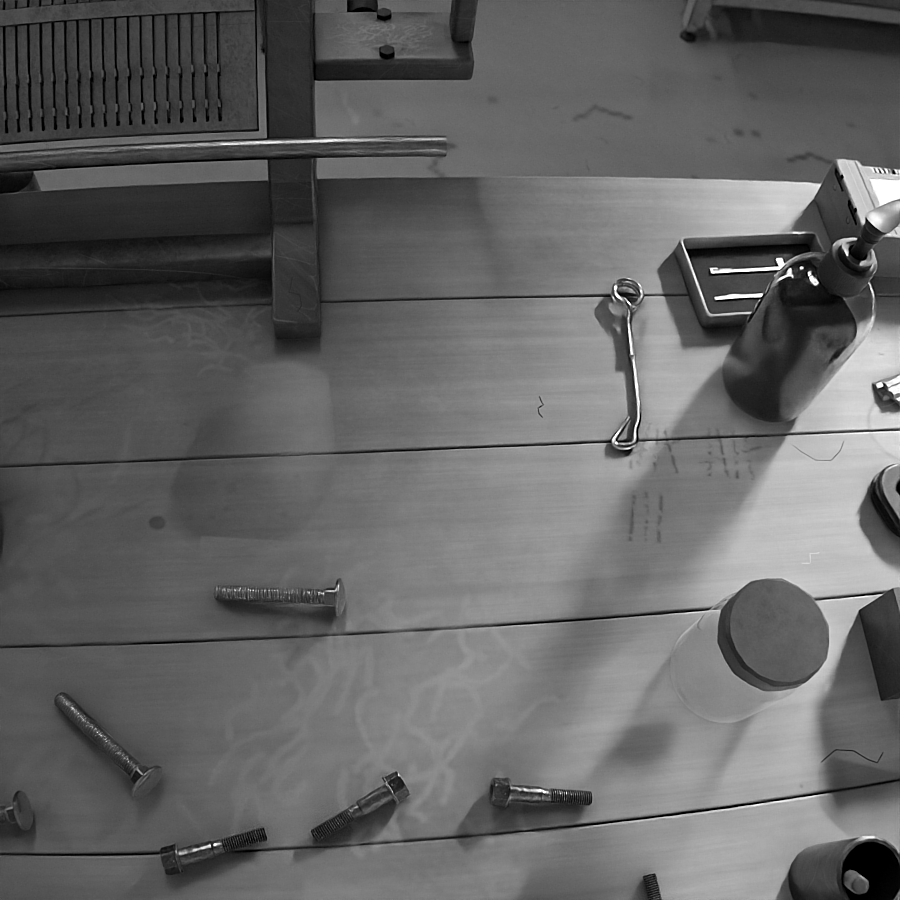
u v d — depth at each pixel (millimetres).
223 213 674
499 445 602
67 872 458
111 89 566
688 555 575
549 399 620
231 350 618
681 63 1949
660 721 524
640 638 547
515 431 606
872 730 529
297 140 587
